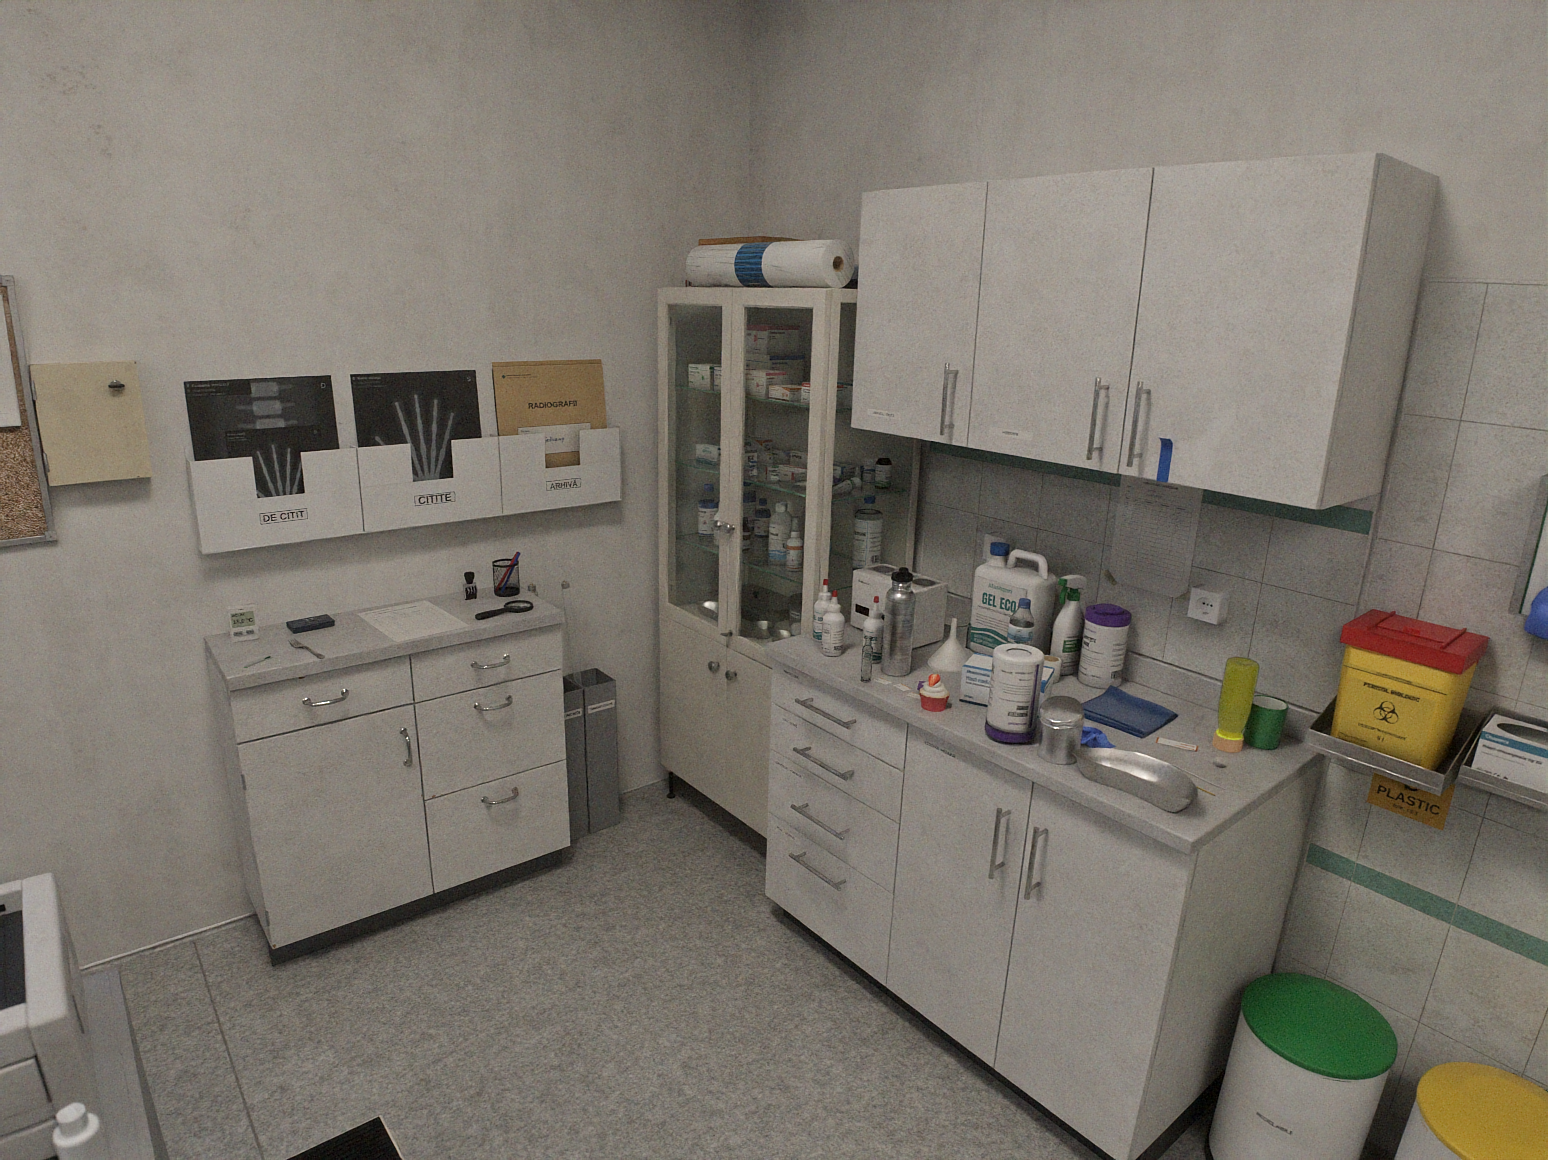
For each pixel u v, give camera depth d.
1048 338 1.983
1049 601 2.366
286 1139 1.975
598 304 2.934
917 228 2.212
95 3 1.965
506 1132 2.027
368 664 2.416
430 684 2.538
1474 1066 1.694
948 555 2.731
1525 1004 1.719
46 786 2.283
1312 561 1.930
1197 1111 2.075
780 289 2.489
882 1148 2.016
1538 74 1.489
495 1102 2.106
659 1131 2.047
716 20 2.940
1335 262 1.518
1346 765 1.937
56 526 2.173
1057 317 1.958
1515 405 1.600
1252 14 1.838
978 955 2.095
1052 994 1.941
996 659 1.930
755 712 2.898
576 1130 2.041
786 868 2.636
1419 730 1.654
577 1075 2.194
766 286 2.607
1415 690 1.647
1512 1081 1.639
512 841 2.826
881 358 2.374
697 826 3.287
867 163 2.734
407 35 2.393
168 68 2.086
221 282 2.271
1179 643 2.202
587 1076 2.193
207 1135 1.969
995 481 2.554
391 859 2.587
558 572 3.078
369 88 2.370
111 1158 1.038
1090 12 2.112
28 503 2.116
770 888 2.717
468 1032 2.313
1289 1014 1.822
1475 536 1.684
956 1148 2.018
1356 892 1.956
